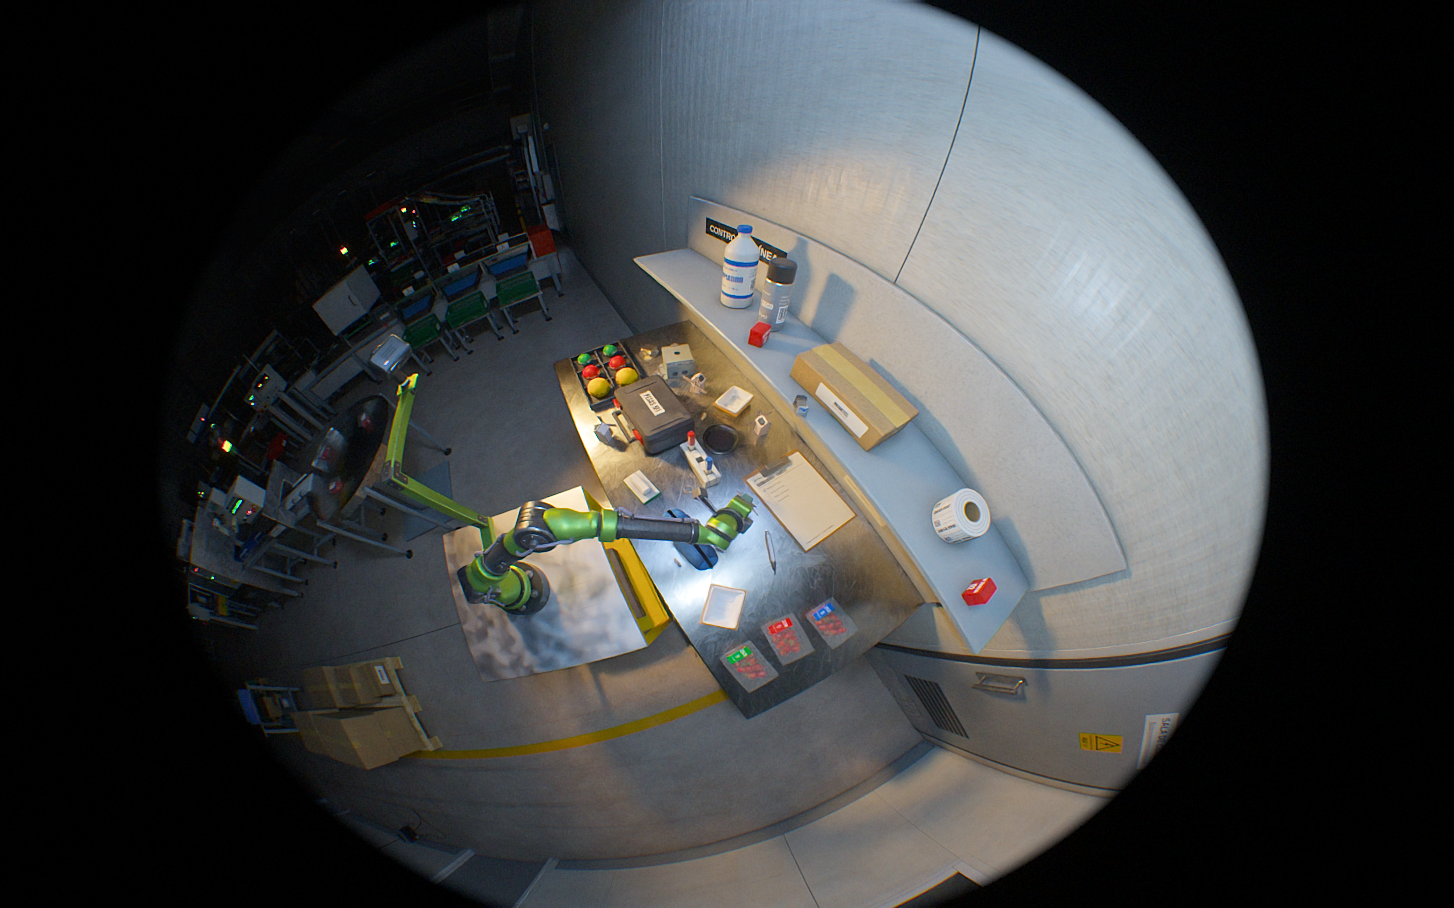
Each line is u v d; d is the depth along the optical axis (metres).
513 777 0.780
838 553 0.849
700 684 1.309
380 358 0.377
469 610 0.665
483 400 2.217
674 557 0.833
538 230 2.269
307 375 1.455
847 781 0.891
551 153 2.044
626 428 1.045
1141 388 0.135
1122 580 0.185
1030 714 0.327
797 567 0.828
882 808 0.544
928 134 0.177
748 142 0.462
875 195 0.361
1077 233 0.117
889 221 0.383
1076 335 0.212
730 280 0.676
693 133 0.553
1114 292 0.118
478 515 0.688
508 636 0.644
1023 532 0.402
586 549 0.799
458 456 1.936
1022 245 0.211
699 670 1.352
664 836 0.632
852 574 0.816
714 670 0.672
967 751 0.594
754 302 0.781
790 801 0.832
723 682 0.654
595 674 1.298
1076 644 0.263
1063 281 0.187
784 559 0.839
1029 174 0.110
